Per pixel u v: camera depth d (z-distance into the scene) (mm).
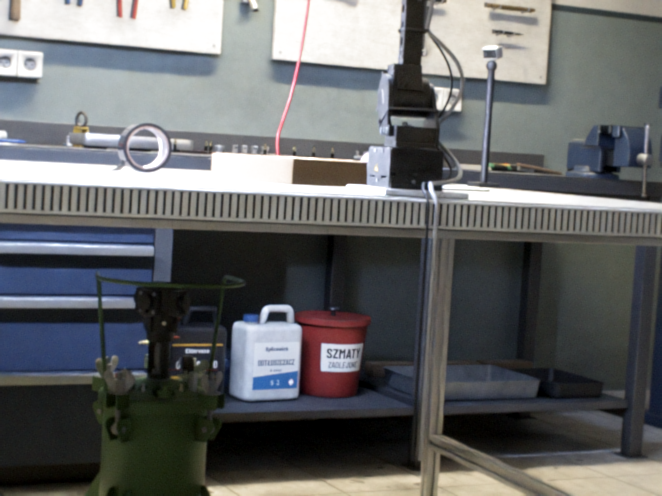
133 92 4391
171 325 3128
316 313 4275
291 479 3898
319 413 3980
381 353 4876
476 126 4964
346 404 4097
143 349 3705
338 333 4149
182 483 3086
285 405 4021
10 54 4163
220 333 3948
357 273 4805
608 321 5304
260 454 4192
